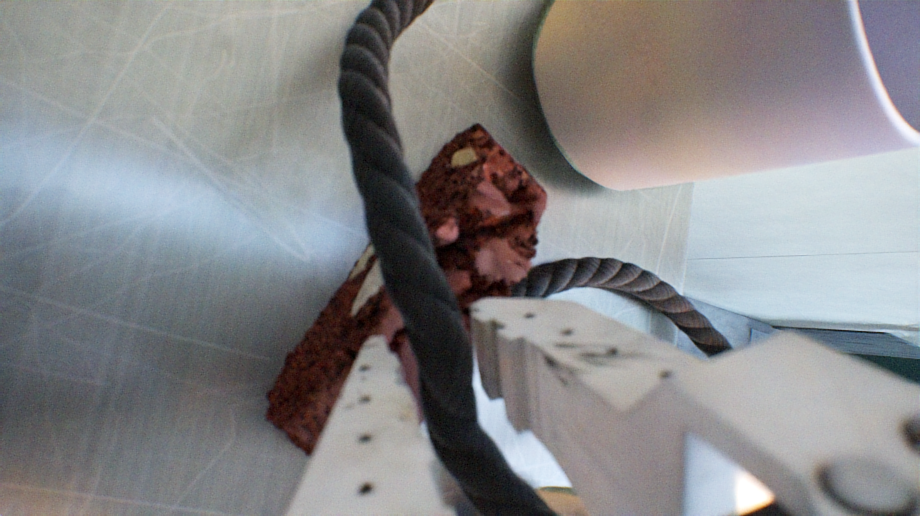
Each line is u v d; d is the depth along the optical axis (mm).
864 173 624
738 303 1534
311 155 144
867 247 873
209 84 131
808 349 61
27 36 112
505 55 180
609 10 150
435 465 70
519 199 145
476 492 100
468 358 97
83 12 117
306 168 143
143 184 123
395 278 95
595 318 98
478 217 136
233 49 134
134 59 122
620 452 73
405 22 137
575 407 84
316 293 143
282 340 138
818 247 918
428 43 164
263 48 138
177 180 126
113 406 118
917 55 152
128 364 120
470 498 102
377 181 99
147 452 122
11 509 108
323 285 145
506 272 135
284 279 139
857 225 787
